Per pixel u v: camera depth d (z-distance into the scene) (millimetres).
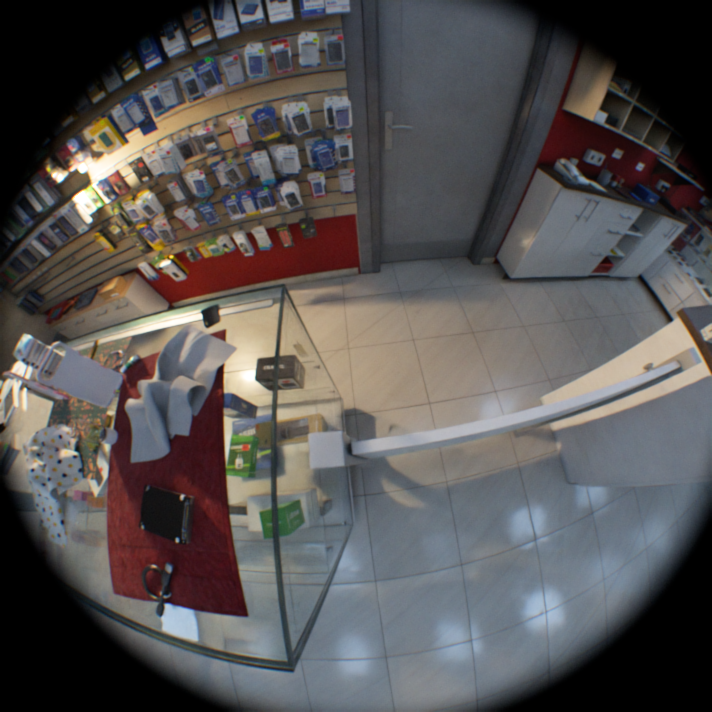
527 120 806
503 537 901
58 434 267
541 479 1016
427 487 1063
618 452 682
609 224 1115
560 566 770
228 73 501
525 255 1409
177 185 846
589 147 864
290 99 708
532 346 1415
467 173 1199
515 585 768
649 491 840
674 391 451
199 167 876
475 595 774
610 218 1069
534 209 1196
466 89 762
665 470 452
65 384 241
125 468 270
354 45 546
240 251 1430
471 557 873
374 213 1327
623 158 857
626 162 875
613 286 1689
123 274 1309
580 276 1730
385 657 645
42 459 228
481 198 1360
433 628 710
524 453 1096
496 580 798
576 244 1305
